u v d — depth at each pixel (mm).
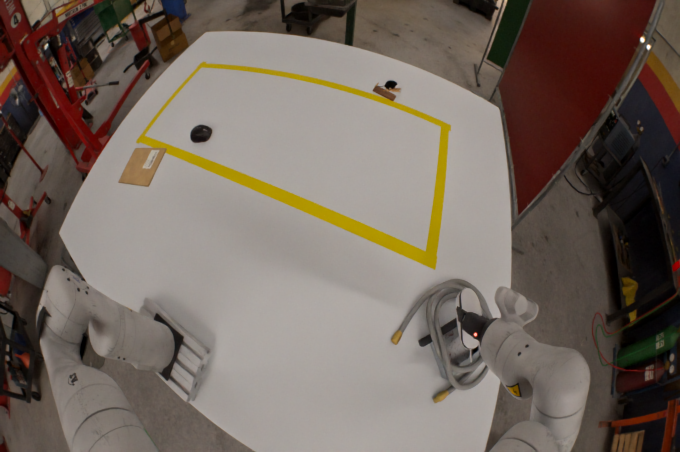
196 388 449
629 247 1238
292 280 571
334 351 509
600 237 1489
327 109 803
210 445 976
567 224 1537
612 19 298
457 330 485
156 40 2340
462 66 2371
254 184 677
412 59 2321
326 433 438
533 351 200
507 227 633
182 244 601
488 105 875
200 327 518
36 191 1710
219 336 513
